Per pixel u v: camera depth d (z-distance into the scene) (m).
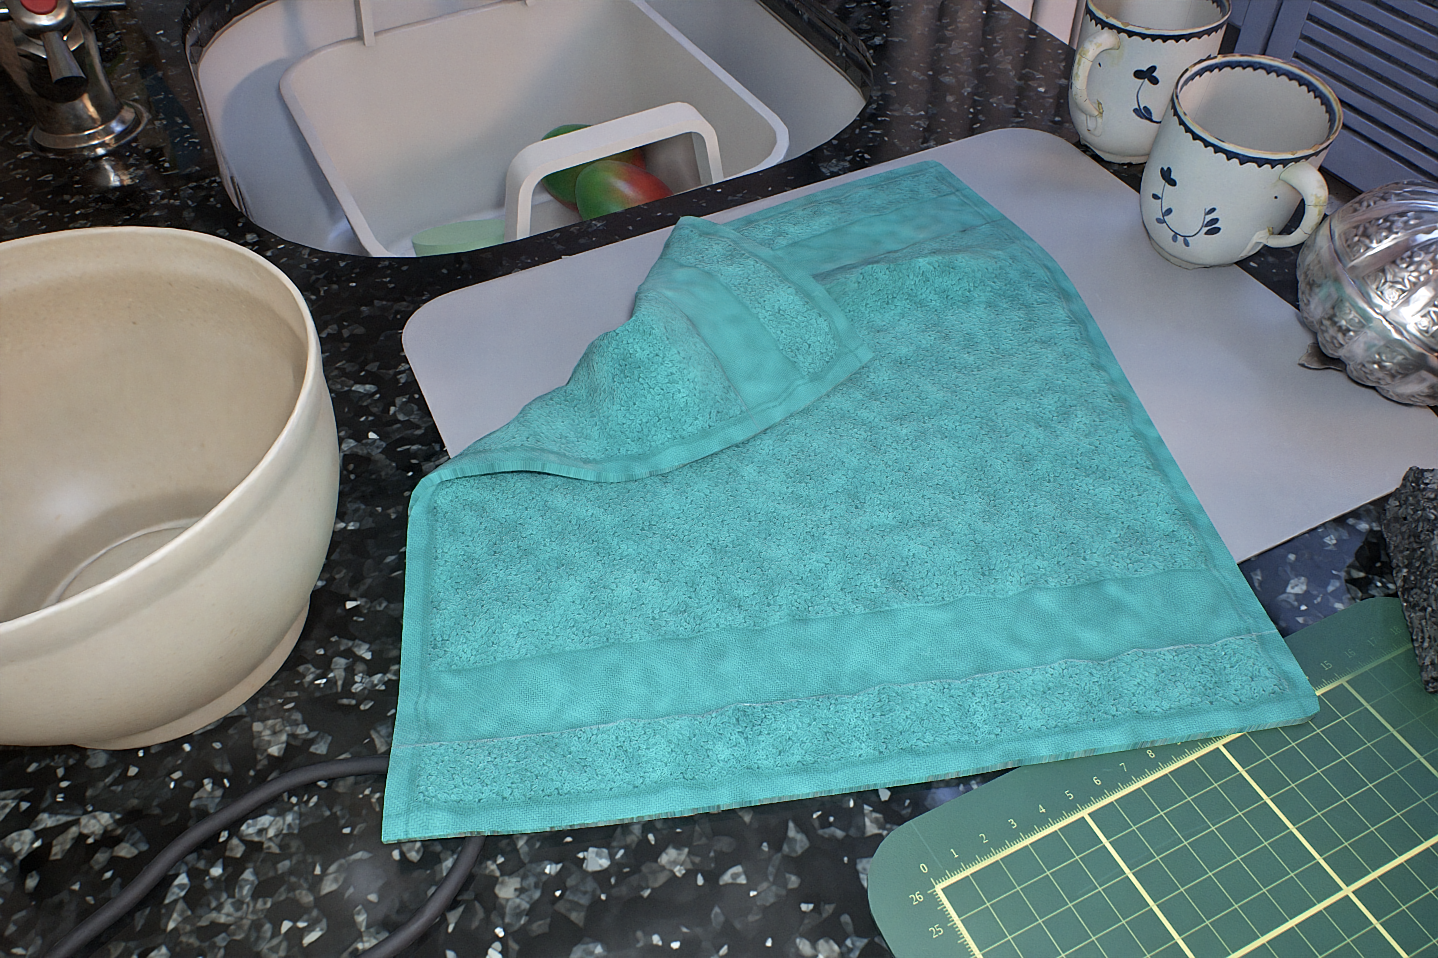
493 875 0.311
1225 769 0.324
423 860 0.315
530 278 0.499
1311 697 0.335
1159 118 0.521
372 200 0.839
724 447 0.408
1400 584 0.364
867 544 0.382
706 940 0.297
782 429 0.422
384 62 0.793
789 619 0.361
